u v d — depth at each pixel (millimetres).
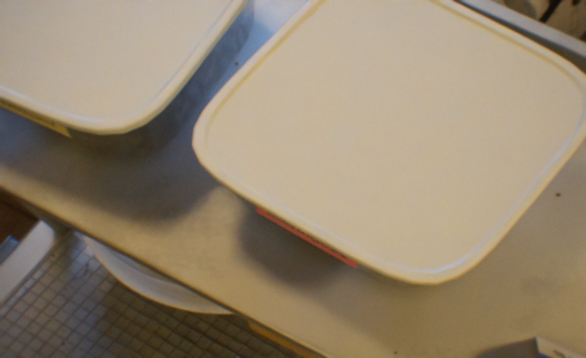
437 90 578
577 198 656
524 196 556
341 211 555
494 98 576
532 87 578
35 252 1116
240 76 580
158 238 650
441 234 551
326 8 595
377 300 636
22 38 591
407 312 633
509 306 634
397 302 635
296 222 552
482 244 547
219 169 562
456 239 550
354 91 578
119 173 664
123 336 1085
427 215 554
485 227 552
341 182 561
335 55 586
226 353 1078
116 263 995
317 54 586
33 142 672
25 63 585
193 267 644
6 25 593
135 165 666
